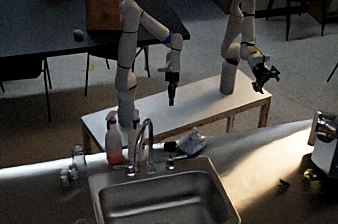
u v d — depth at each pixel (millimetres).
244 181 2375
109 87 4670
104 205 2374
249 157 2513
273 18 5861
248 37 2577
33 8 3964
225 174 2413
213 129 4163
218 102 2997
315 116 2517
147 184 2399
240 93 3075
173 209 2477
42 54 3408
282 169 2443
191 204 2502
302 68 4954
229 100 3014
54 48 3442
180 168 2444
